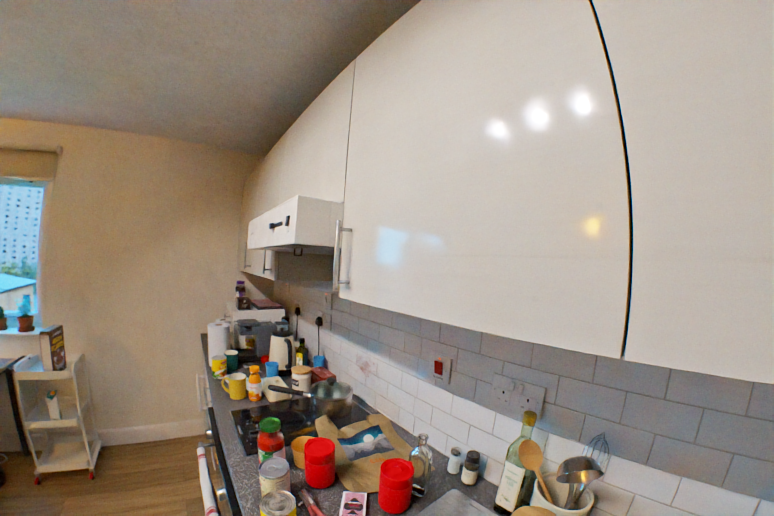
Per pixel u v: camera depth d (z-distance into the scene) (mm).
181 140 1743
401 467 571
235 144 1892
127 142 1509
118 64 851
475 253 387
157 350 1695
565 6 253
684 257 182
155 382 1672
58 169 1227
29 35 520
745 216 136
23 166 1061
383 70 589
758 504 171
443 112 439
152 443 1578
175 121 1456
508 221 345
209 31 790
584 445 459
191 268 1858
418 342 902
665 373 358
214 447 811
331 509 531
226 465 677
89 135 1334
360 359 1173
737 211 142
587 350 254
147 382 1635
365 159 631
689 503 265
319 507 534
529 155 319
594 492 416
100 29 636
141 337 1626
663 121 189
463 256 404
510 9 320
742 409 238
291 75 1122
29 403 1082
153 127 1492
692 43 150
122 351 1536
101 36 669
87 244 1391
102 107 1146
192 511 1105
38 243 1265
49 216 1199
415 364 906
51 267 1237
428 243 463
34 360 1080
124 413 1508
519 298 328
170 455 1511
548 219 300
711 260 161
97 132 1367
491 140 365
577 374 499
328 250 969
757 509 169
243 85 1173
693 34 146
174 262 1779
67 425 1021
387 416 1004
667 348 189
